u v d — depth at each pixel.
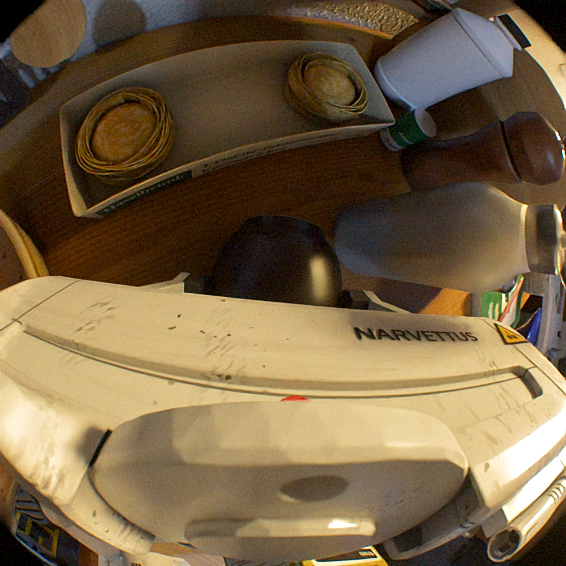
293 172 0.172
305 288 0.108
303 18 0.154
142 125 0.116
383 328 0.068
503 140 0.100
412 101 0.168
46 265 0.124
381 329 0.067
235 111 0.152
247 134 0.157
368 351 0.056
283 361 0.051
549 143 0.065
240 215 0.164
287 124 0.165
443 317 0.080
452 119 0.187
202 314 0.065
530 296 1.616
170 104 0.137
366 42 0.177
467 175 0.149
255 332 0.060
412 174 0.191
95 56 0.105
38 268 0.102
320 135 0.150
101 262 0.139
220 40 0.138
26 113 0.091
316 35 0.161
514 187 0.155
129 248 0.145
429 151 0.170
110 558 0.218
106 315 0.056
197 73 0.133
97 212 0.117
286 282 0.106
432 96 0.150
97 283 0.074
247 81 0.151
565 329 1.198
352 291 0.125
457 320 0.077
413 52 0.119
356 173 0.187
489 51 0.065
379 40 0.182
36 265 0.101
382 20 0.160
